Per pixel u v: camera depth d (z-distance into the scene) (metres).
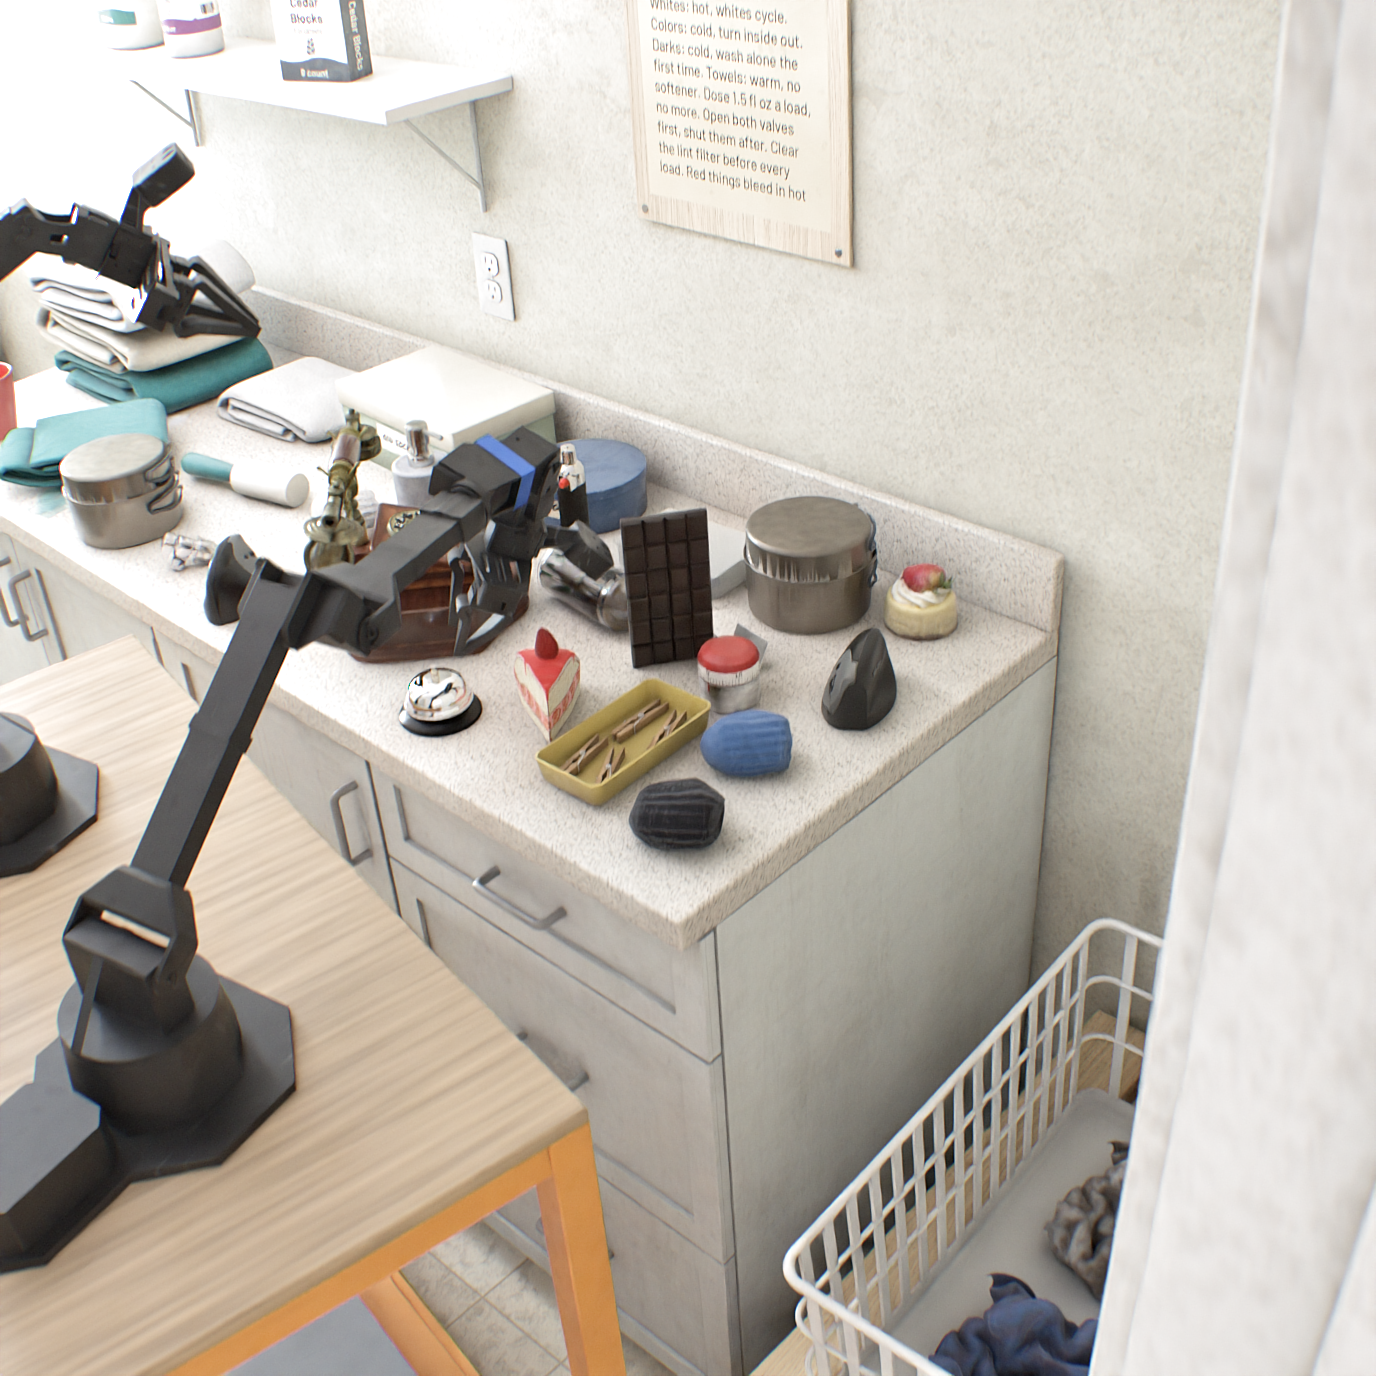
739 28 1.647
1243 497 0.222
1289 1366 0.287
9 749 1.446
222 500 2.063
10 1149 1.074
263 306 2.507
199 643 1.779
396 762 1.565
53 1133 1.086
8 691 1.684
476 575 1.495
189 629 1.787
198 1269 1.048
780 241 1.741
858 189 1.646
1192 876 0.259
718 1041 1.455
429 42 2.006
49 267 2.343
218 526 2.000
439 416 1.997
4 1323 1.011
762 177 1.718
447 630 1.691
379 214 2.242
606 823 1.454
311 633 1.198
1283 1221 0.271
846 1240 1.834
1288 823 0.235
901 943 1.668
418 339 2.269
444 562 1.691
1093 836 1.819
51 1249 1.053
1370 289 0.191
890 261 1.659
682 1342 1.797
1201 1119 0.275
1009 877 1.823
